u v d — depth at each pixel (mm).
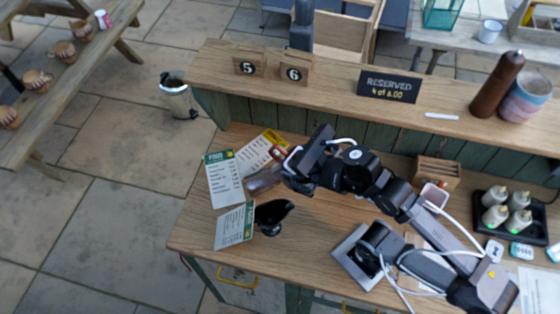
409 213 672
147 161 2268
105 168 2246
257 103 1164
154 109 2496
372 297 950
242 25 2960
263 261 1007
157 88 2601
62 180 2181
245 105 1189
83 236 2007
